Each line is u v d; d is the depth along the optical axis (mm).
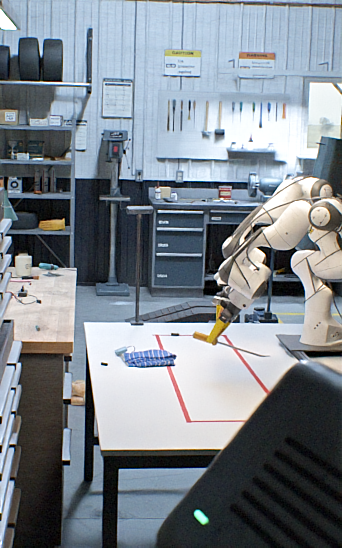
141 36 10050
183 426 3288
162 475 5033
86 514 4520
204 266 9819
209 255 10431
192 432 3229
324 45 10207
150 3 10008
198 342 4497
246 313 9190
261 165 10349
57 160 9848
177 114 10160
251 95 10190
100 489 4823
